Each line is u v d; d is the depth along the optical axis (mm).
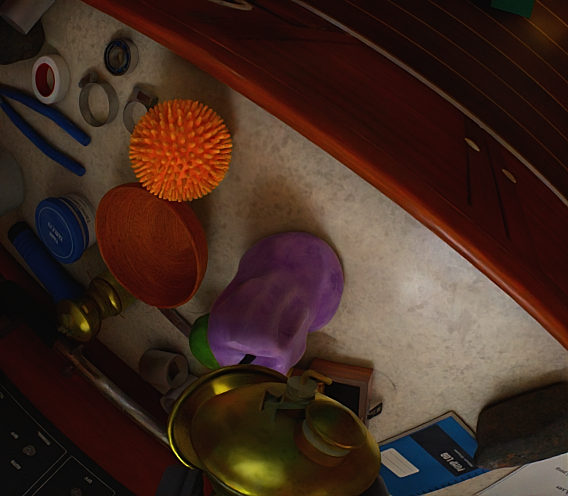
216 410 104
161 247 401
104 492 407
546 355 289
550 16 765
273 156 319
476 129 814
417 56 981
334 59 572
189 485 101
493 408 319
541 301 246
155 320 475
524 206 538
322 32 720
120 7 276
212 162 289
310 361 400
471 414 347
